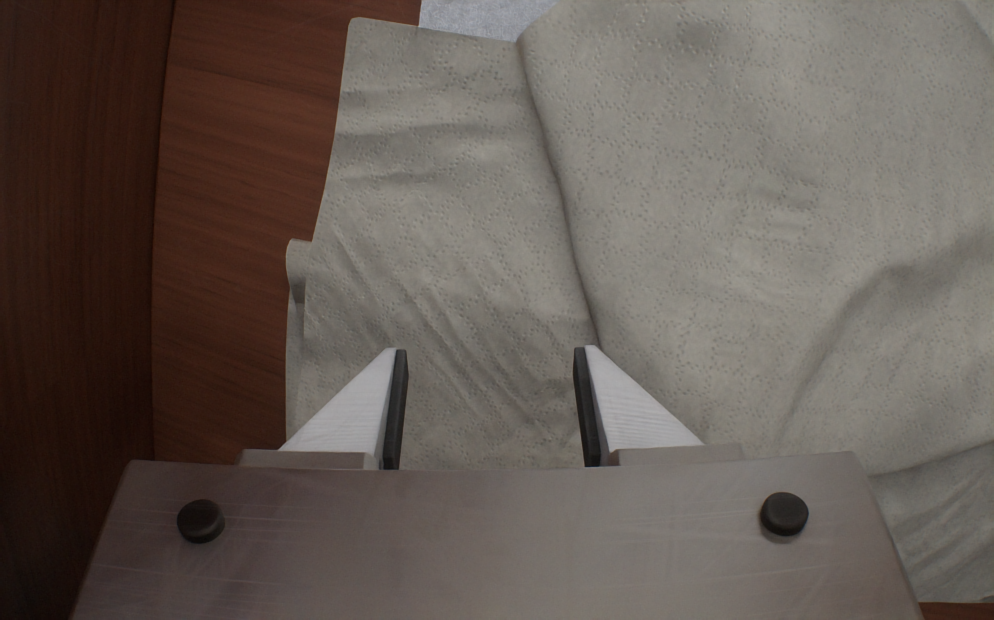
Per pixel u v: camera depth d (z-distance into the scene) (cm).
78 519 30.0
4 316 22.1
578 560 8.2
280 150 27.8
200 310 31.7
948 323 24.0
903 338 24.6
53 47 20.5
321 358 30.0
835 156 23.0
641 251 24.8
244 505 8.8
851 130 22.6
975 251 22.8
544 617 7.6
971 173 22.0
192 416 34.4
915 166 22.5
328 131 27.1
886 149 22.6
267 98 27.1
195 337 32.4
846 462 9.2
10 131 19.8
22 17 18.5
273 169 28.2
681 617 7.5
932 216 22.7
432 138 25.9
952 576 28.9
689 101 23.0
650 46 22.5
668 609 7.6
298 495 9.0
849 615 7.3
